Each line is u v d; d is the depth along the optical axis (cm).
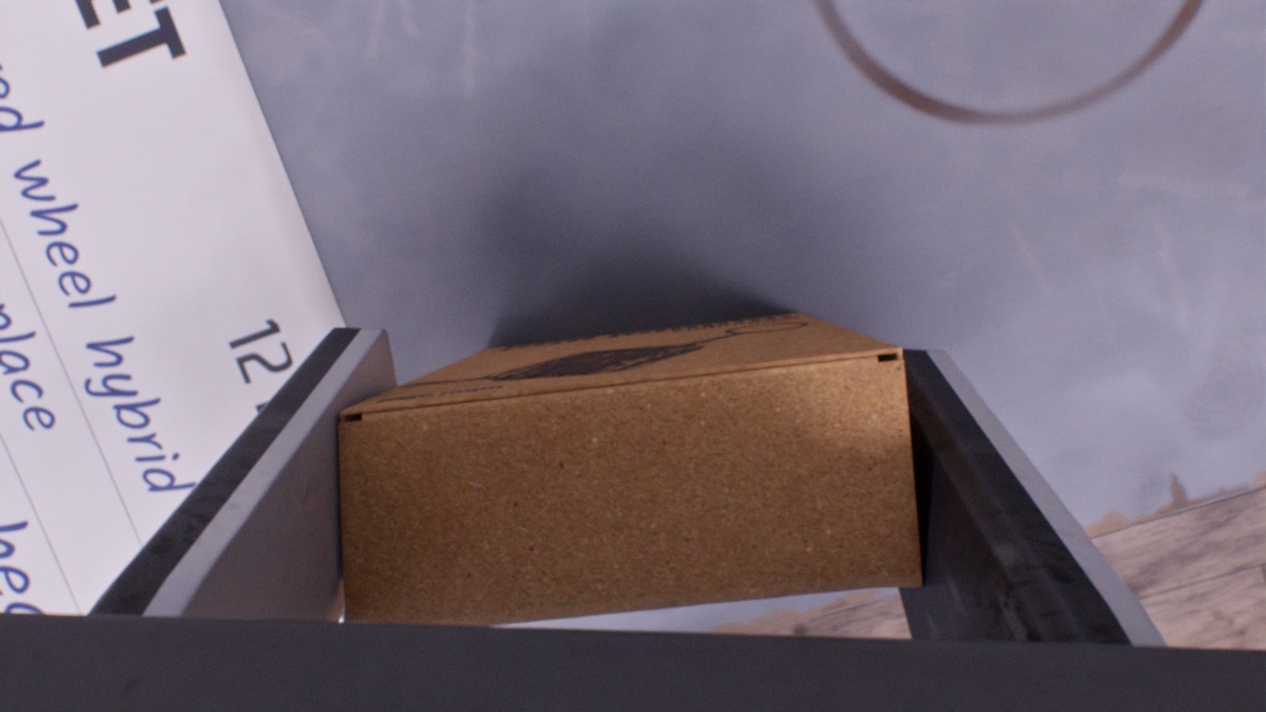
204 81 15.6
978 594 7.7
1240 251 15.3
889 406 8.9
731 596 9.2
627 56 15.3
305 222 15.9
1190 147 15.1
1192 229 15.3
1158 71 15.0
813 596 16.4
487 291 15.9
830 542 9.1
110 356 16.2
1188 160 15.2
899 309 15.7
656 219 15.6
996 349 15.7
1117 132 15.2
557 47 15.3
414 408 9.1
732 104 15.3
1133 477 15.9
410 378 16.2
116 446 16.5
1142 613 6.5
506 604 9.3
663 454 9.0
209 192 15.8
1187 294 15.5
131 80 15.6
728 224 15.6
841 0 15.0
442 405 9.0
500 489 9.1
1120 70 15.0
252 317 16.1
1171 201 15.3
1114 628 6.4
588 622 16.6
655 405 8.9
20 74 15.7
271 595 7.6
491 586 9.2
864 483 9.0
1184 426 15.8
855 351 8.9
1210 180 15.2
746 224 15.6
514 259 15.8
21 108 15.7
